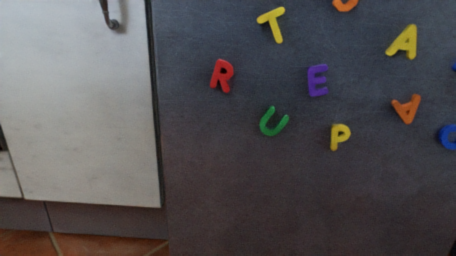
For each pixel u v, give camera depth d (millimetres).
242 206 534
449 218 521
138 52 497
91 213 727
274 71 426
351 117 450
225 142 480
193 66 429
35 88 535
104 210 721
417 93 428
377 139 463
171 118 467
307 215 535
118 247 727
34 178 623
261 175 503
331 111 447
